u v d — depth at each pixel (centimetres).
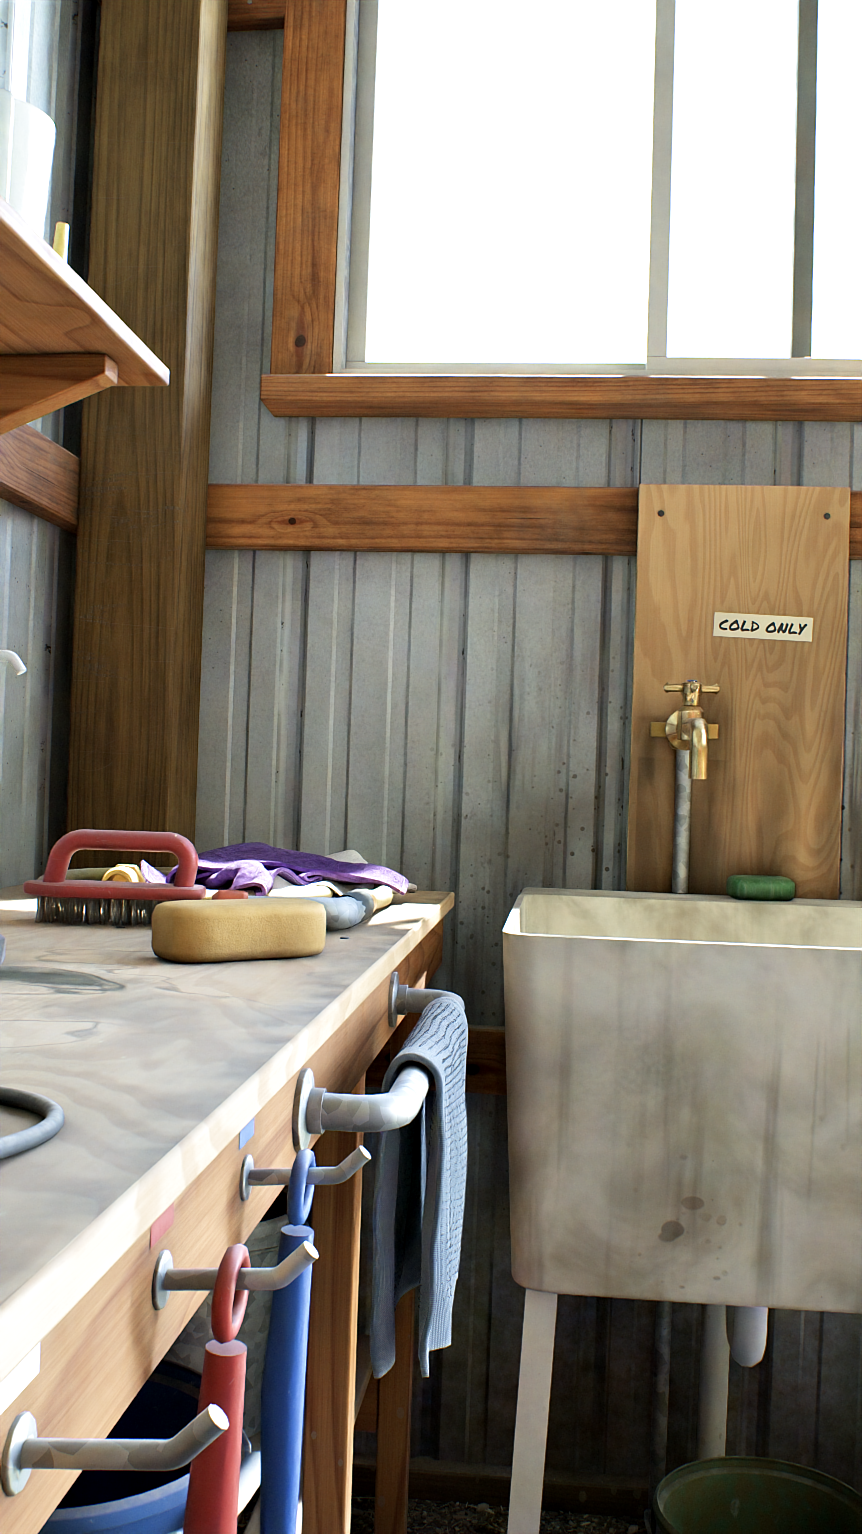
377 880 153.3
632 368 192.5
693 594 185.7
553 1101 128.1
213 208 191.8
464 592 195.9
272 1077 66.6
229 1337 51.0
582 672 193.0
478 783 194.7
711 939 172.9
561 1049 127.8
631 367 192.5
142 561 181.5
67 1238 40.5
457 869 195.1
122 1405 48.1
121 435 182.0
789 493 184.4
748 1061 126.0
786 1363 188.8
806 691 183.9
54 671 187.4
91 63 193.2
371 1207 195.5
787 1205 126.2
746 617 184.8
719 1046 126.2
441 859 196.8
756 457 190.8
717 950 125.8
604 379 184.1
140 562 181.5
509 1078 130.5
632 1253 128.0
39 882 123.0
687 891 183.4
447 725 197.1
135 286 182.1
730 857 184.7
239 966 99.8
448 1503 189.3
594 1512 187.5
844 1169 125.5
